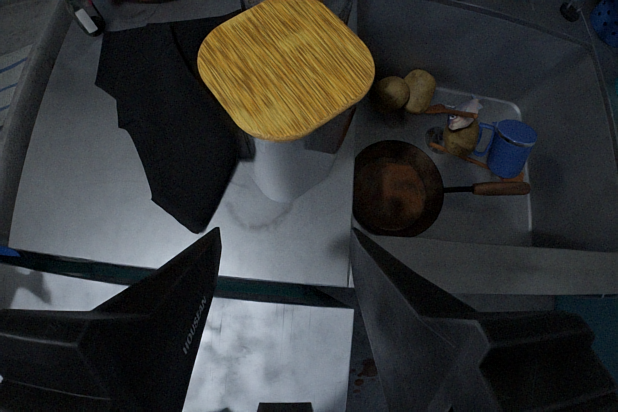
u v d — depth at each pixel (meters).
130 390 0.062
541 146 0.632
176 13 0.436
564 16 0.461
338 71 0.202
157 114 0.392
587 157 0.495
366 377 1.188
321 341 0.429
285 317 0.433
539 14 0.461
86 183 0.388
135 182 0.390
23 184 0.386
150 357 0.071
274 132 0.194
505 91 0.674
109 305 0.073
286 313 0.434
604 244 0.443
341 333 0.431
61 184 0.387
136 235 0.378
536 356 0.050
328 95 0.199
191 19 0.433
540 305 1.246
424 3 0.472
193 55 0.419
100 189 0.387
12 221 0.377
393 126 0.692
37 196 0.384
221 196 0.389
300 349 0.426
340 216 0.388
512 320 0.052
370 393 1.177
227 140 0.378
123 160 0.394
